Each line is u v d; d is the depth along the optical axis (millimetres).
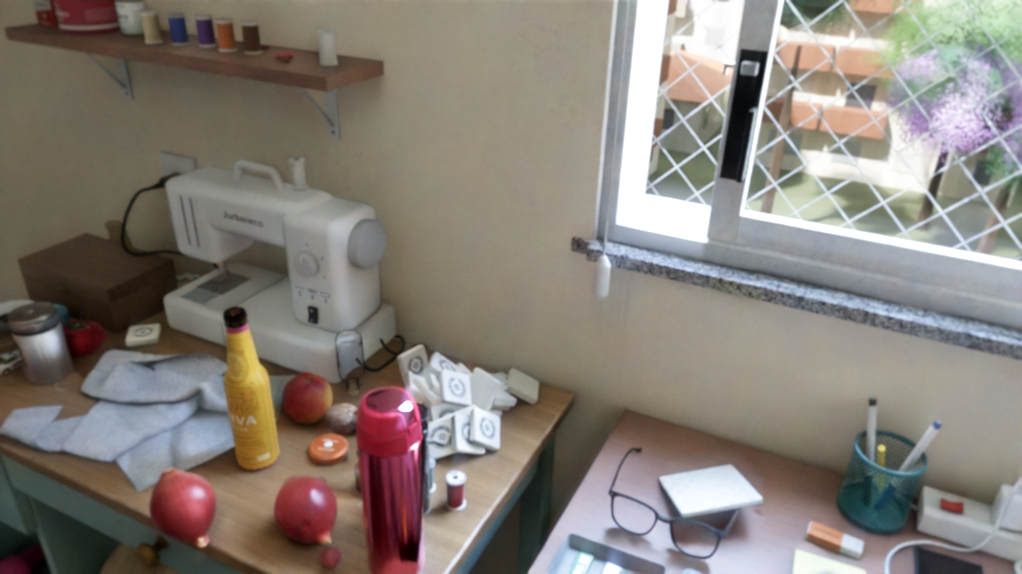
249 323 1177
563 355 1156
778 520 929
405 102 1093
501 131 1043
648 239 1025
